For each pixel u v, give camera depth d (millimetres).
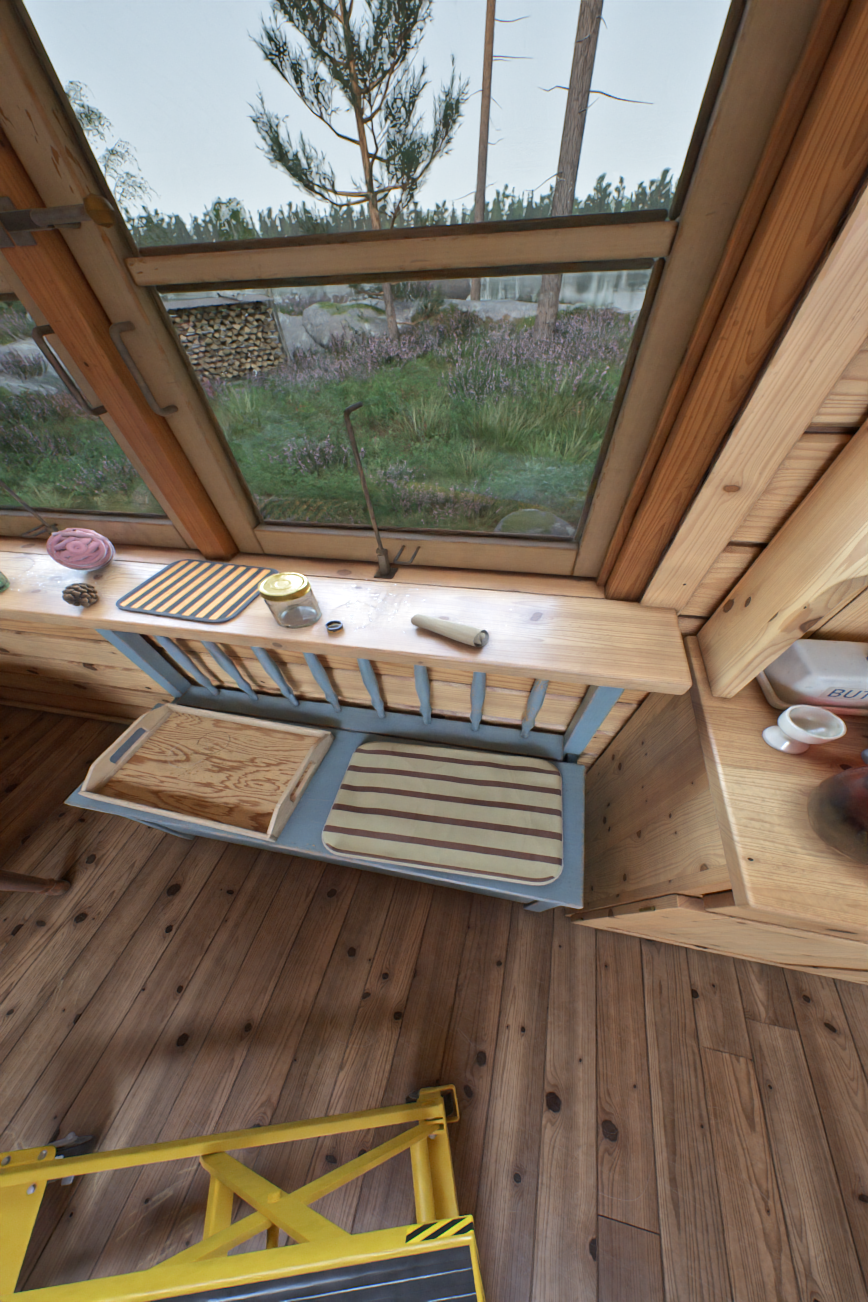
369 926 1028
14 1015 935
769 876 363
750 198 285
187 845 1193
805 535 390
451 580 628
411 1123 793
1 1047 897
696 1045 851
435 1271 346
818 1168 733
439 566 664
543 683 716
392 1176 748
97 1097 836
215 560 702
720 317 335
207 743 938
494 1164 753
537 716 904
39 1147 726
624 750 807
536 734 923
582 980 935
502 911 1039
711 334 349
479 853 709
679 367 379
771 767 437
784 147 266
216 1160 665
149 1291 347
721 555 490
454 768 829
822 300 293
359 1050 868
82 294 419
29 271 397
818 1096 794
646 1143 762
